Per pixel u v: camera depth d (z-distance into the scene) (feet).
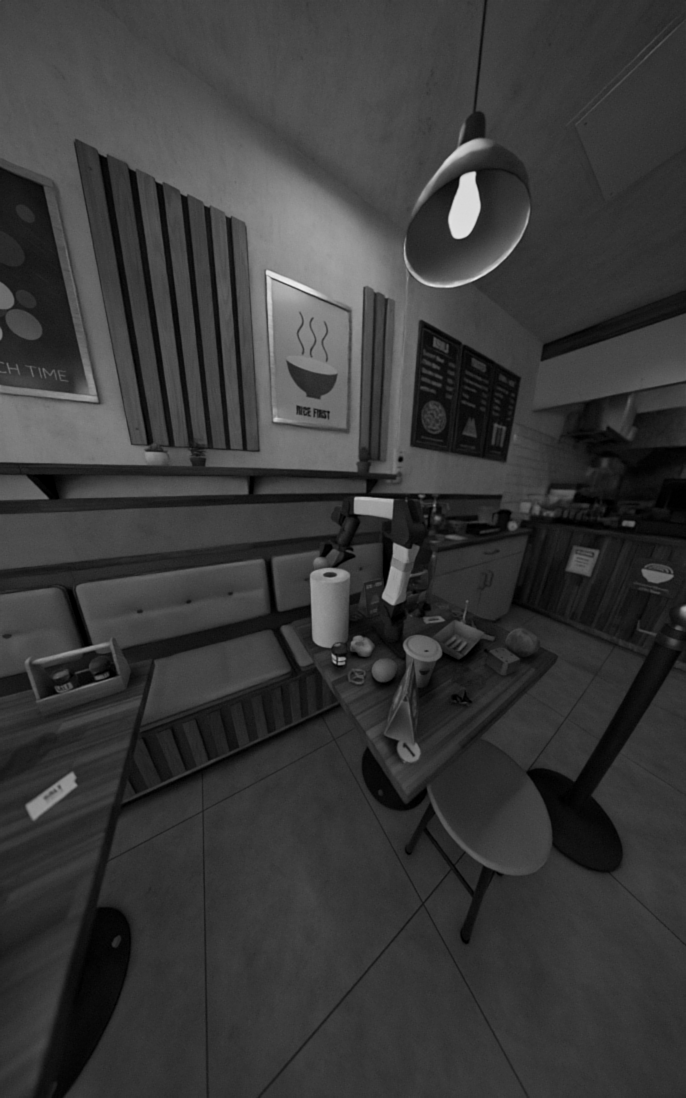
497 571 5.912
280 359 3.526
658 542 5.056
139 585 3.105
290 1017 1.582
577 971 1.747
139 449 2.994
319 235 3.308
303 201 3.091
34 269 2.143
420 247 1.749
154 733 2.592
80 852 0.953
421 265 1.845
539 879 2.255
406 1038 1.513
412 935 1.950
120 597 3.011
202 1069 1.393
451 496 6.524
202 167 2.520
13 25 1.709
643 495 15.846
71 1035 1.449
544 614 7.527
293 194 3.013
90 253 2.305
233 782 3.101
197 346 2.973
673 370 4.995
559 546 6.830
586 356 6.210
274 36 2.056
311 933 1.955
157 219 2.429
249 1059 1.432
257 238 2.968
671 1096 1.294
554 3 1.839
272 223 2.998
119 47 1.996
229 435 3.464
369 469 4.937
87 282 2.355
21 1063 0.552
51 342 2.339
